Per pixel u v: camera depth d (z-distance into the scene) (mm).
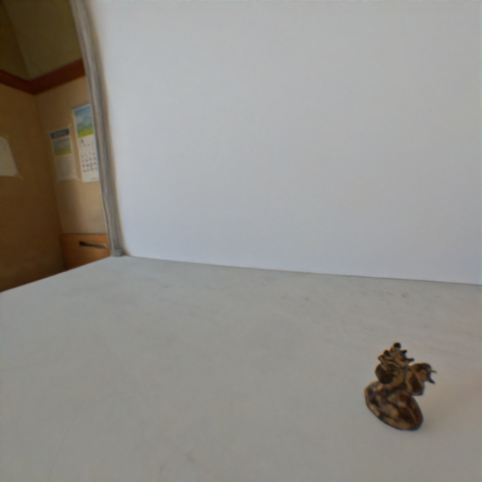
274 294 353
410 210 344
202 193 481
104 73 510
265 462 124
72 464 128
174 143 480
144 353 226
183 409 161
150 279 435
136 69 474
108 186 576
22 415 160
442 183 318
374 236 375
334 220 395
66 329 267
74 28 1210
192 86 435
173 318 295
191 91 438
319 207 400
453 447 128
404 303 293
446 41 283
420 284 345
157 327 274
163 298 354
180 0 402
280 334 253
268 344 237
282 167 408
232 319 289
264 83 384
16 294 377
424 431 136
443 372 177
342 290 350
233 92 408
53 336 253
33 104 1459
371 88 325
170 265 517
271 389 178
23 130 1415
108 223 587
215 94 421
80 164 1437
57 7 1218
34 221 1496
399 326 245
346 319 271
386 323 253
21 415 160
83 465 127
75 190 1518
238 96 406
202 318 294
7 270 1369
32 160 1467
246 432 142
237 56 389
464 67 282
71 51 1257
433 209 331
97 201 1452
